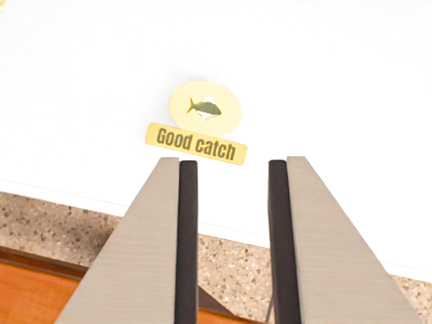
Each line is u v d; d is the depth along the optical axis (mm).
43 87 557
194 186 125
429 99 607
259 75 583
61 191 564
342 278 110
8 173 557
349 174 600
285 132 589
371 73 598
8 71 552
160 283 109
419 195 611
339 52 592
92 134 565
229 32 577
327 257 112
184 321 108
